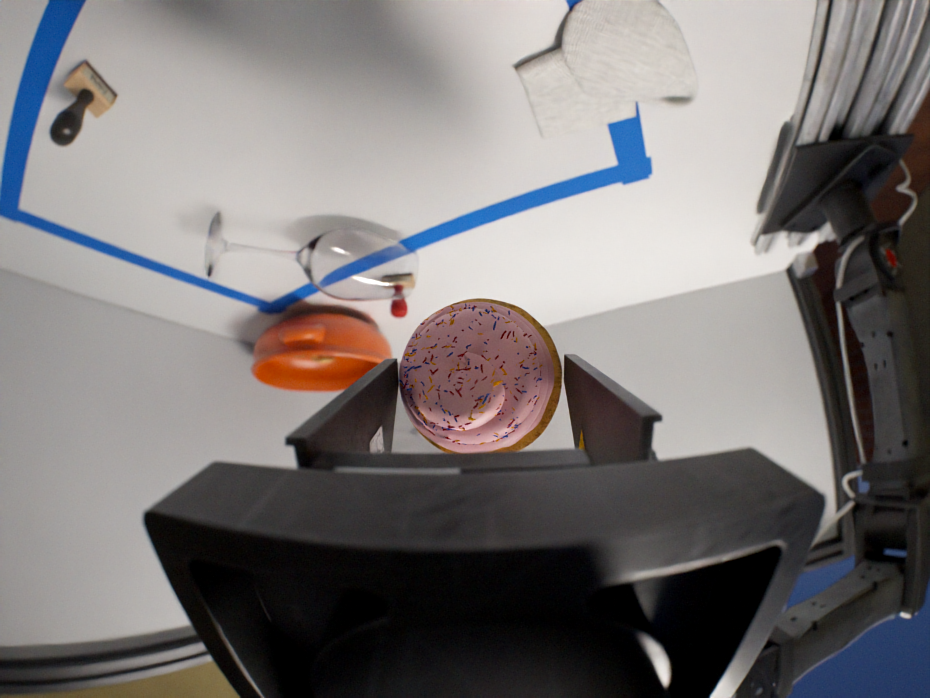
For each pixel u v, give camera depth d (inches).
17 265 9.52
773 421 23.02
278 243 15.66
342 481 2.01
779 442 22.50
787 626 7.26
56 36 2.89
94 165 7.65
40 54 2.92
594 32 7.45
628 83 8.82
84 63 4.16
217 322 22.42
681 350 27.12
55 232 9.31
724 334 25.86
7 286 9.37
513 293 24.92
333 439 2.94
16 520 7.90
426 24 7.30
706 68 8.57
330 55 7.63
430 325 4.94
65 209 8.59
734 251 21.17
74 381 13.50
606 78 8.72
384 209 14.86
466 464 2.56
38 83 3.62
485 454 2.72
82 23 3.18
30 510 8.96
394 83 9.04
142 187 9.71
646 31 7.19
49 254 10.27
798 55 7.11
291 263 17.52
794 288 23.36
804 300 22.09
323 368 29.53
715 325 26.29
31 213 7.58
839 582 8.09
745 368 24.71
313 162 11.47
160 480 17.72
